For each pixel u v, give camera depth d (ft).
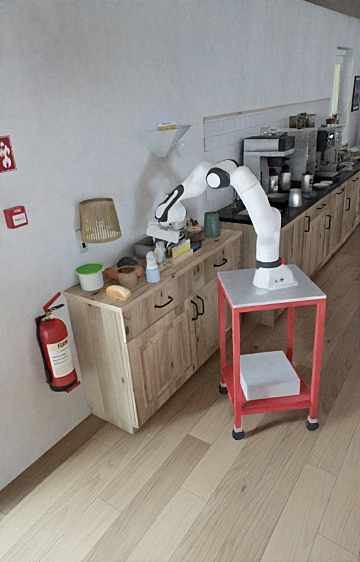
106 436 7.855
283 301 6.423
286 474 6.791
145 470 7.068
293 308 7.981
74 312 7.323
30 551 5.957
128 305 6.602
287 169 12.562
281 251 10.353
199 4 9.026
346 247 16.054
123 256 8.420
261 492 6.519
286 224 9.955
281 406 7.310
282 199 11.324
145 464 7.184
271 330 10.890
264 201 6.347
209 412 8.241
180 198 6.975
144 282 7.313
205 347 9.235
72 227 7.172
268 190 12.170
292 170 12.912
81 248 7.369
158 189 8.991
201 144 10.087
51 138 6.501
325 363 9.433
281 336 10.591
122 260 7.963
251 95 11.771
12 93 5.834
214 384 9.023
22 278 6.515
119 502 6.538
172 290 7.661
